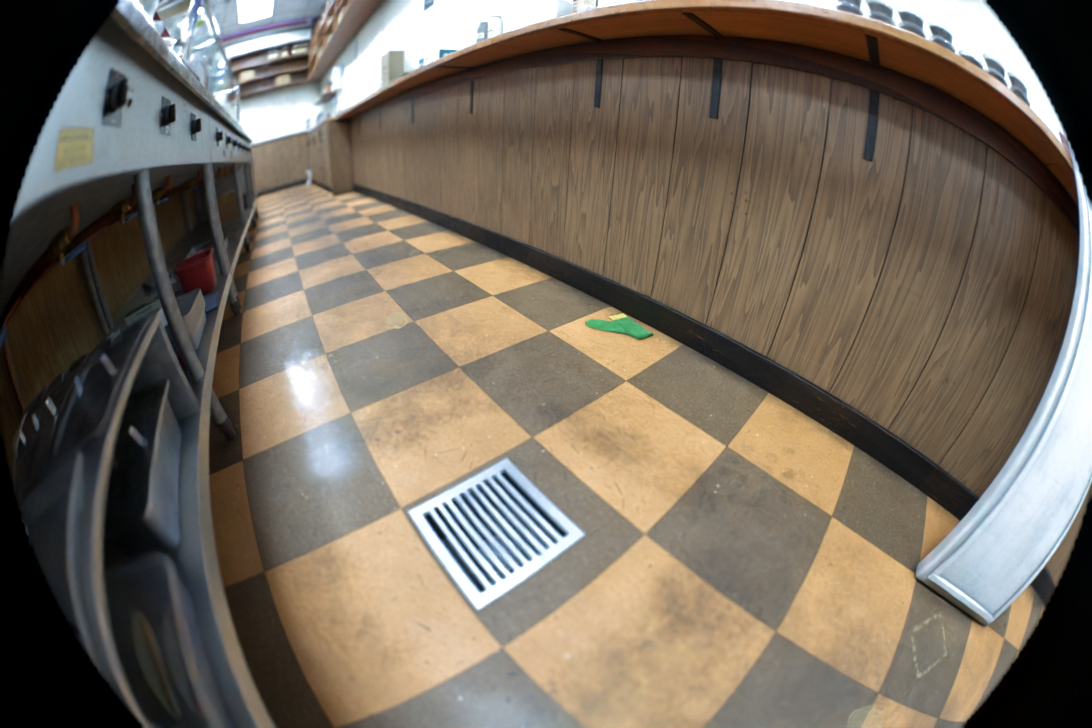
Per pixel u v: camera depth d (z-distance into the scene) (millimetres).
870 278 594
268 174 4548
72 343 365
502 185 1504
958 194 338
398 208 2572
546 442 740
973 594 205
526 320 1156
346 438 697
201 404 465
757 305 860
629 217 1080
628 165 1005
